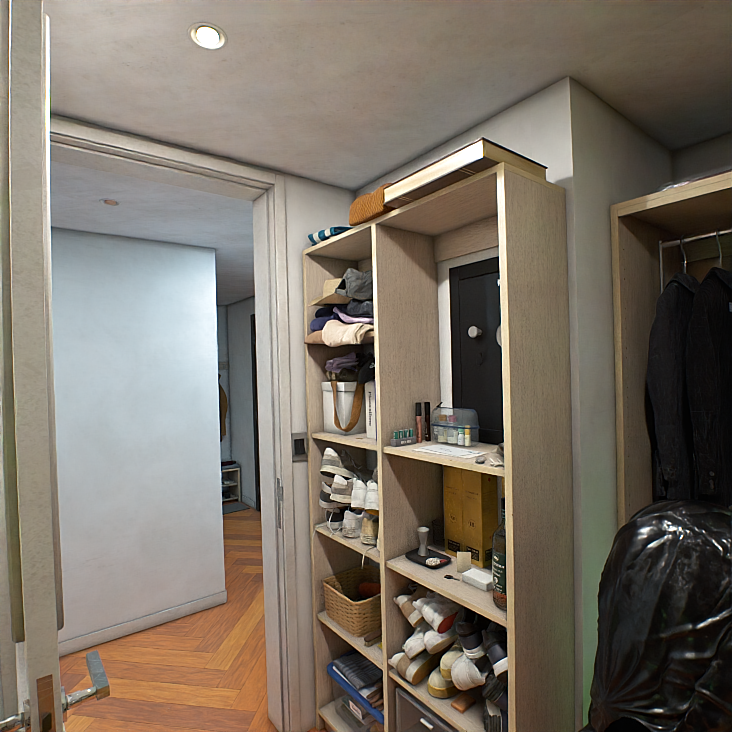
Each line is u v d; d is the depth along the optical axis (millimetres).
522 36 1138
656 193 1331
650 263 1577
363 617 1774
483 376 1568
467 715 1350
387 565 1561
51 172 1829
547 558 1239
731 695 774
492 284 1529
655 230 1611
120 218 2411
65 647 2506
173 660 2459
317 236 1887
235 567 3641
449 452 1412
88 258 2617
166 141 1620
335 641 2010
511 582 1148
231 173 1763
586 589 1324
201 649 2556
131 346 2753
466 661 1338
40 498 657
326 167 1877
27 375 650
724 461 1412
